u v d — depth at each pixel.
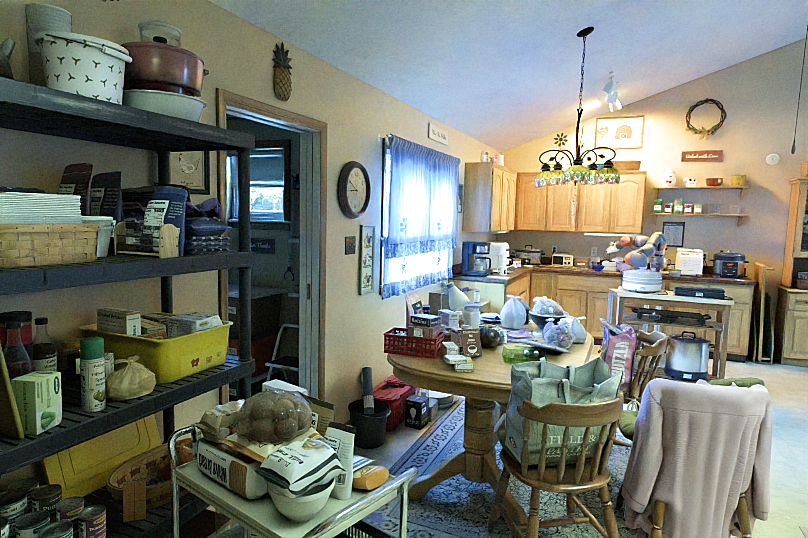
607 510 2.228
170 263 1.591
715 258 6.007
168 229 1.607
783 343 5.758
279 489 1.267
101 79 1.400
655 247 5.843
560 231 6.714
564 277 6.436
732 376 5.296
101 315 1.779
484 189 5.724
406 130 4.286
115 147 1.918
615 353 3.216
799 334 5.679
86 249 1.413
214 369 1.848
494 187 5.781
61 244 1.350
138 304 2.049
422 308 3.259
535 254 6.828
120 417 1.470
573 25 3.645
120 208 1.709
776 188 6.014
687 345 4.643
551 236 7.061
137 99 1.589
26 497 1.503
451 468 2.881
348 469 1.424
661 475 2.366
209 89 2.312
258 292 3.918
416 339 2.851
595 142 6.723
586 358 2.944
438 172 4.805
